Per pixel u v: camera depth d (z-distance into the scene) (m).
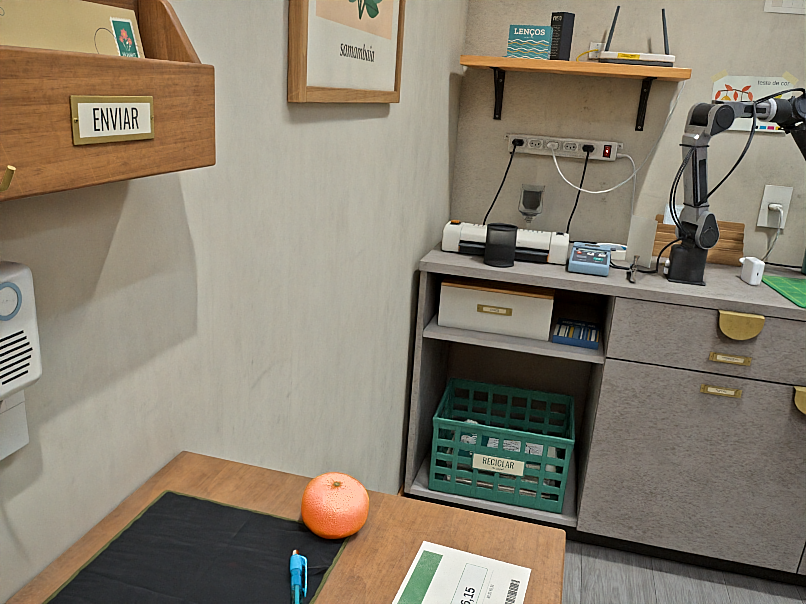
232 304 0.814
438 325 1.847
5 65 0.356
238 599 0.528
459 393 2.324
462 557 0.595
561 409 2.244
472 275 1.699
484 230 1.819
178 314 0.700
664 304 1.598
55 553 0.562
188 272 0.708
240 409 0.874
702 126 1.573
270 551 0.586
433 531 0.629
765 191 1.912
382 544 0.606
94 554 0.564
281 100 0.866
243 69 0.760
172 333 0.694
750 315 1.541
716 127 1.546
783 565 1.699
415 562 0.584
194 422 0.763
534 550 0.611
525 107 2.028
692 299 1.576
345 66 1.036
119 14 0.526
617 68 1.729
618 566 1.815
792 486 1.638
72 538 0.581
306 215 1.002
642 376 1.660
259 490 0.674
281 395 1.003
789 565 1.695
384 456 1.731
